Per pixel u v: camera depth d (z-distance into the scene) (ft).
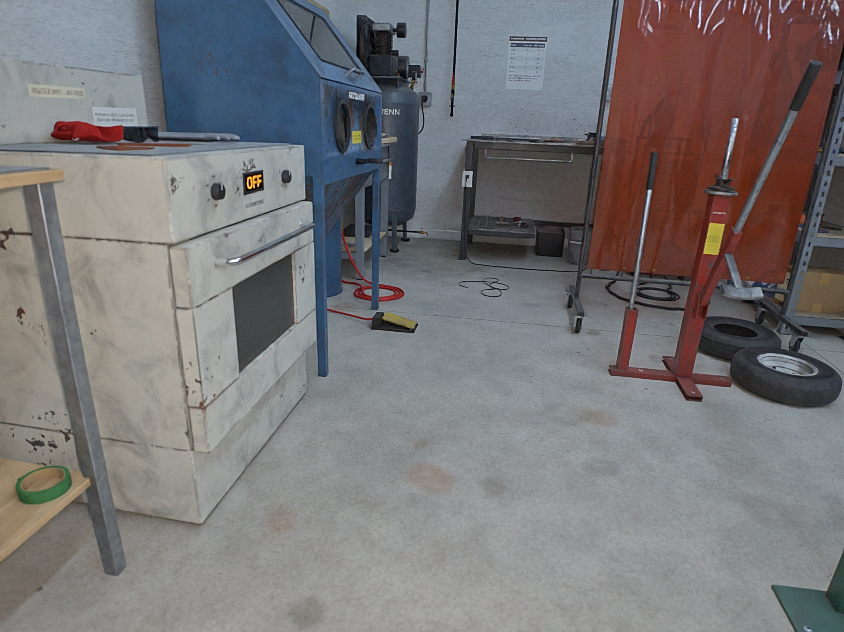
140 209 3.581
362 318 9.204
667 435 6.151
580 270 9.412
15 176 2.762
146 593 3.841
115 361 4.033
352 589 3.963
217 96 6.250
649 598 3.962
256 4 5.843
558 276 12.668
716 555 4.390
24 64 4.339
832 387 6.750
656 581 4.118
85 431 3.539
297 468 5.334
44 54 5.069
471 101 14.866
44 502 3.417
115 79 5.381
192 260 3.721
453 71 14.434
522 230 13.640
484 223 14.445
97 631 3.527
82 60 5.536
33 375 4.222
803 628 3.686
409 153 13.877
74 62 5.436
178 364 3.942
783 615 3.831
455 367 7.703
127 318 3.886
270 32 5.916
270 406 5.646
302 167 5.742
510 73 14.455
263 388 5.080
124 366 4.034
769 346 8.031
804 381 6.765
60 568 4.010
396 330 8.924
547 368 7.779
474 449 5.763
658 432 6.208
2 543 3.072
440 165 15.579
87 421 3.540
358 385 7.071
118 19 5.976
